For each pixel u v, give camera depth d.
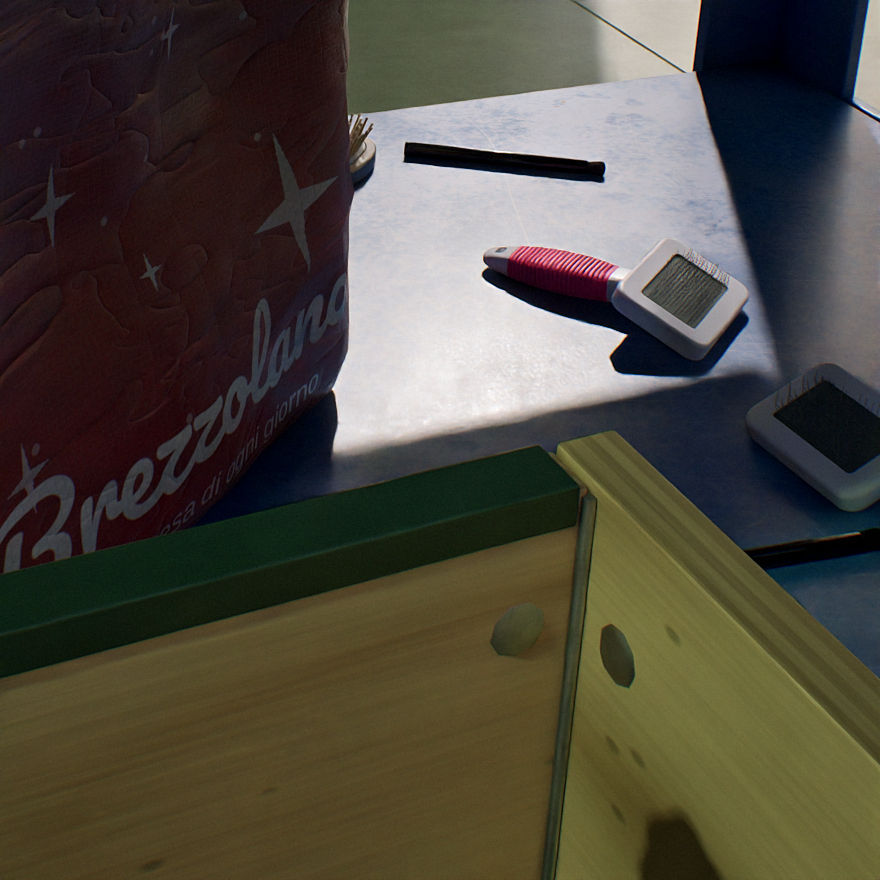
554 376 0.980
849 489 0.870
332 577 0.413
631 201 1.191
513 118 1.313
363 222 1.144
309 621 0.417
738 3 1.414
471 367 0.985
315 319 0.890
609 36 2.147
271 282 0.842
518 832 0.478
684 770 0.420
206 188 0.808
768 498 0.882
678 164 1.250
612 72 2.037
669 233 1.149
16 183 0.675
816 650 0.384
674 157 1.261
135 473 0.750
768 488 0.890
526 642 0.449
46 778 0.400
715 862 0.413
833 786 0.368
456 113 1.317
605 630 0.443
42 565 0.400
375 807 0.450
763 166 1.253
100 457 0.730
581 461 0.447
